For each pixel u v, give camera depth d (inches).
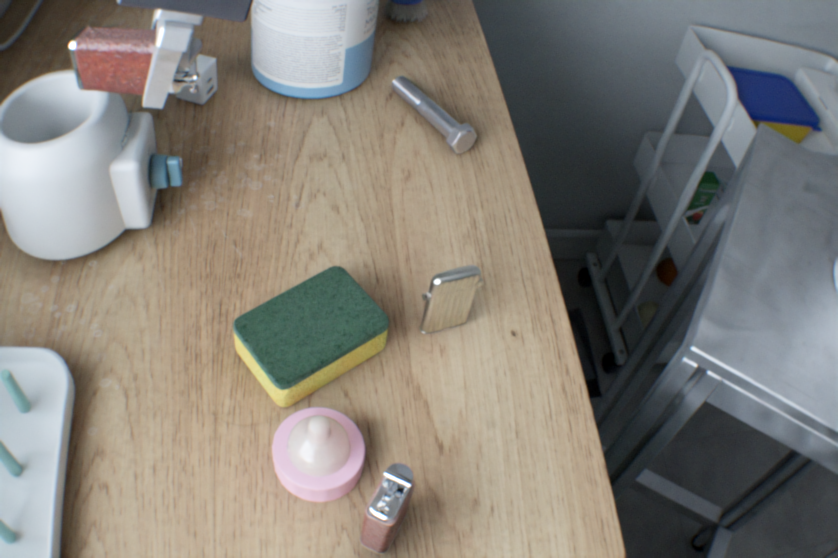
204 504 17.34
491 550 17.72
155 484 17.41
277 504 17.69
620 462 28.28
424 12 31.79
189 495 17.41
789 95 47.87
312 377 19.14
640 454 27.29
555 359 21.68
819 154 42.82
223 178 24.38
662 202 55.88
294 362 18.88
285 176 24.82
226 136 25.72
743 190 27.74
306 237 23.25
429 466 18.99
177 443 18.25
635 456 27.91
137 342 19.93
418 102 27.43
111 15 30.20
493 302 22.69
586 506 18.81
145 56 12.77
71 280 20.86
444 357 21.19
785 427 22.32
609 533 18.37
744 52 52.24
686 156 61.28
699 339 22.52
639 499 58.01
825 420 21.15
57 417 17.87
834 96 49.13
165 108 26.33
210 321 20.77
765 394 21.79
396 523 15.92
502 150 27.24
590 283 70.41
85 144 18.70
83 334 19.77
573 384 21.21
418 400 20.19
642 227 68.43
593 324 68.94
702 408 64.57
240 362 20.09
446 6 33.57
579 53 54.31
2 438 17.11
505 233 24.58
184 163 24.60
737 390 22.47
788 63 53.25
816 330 23.57
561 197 67.29
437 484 18.69
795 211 27.56
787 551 55.93
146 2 10.91
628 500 57.85
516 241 24.42
